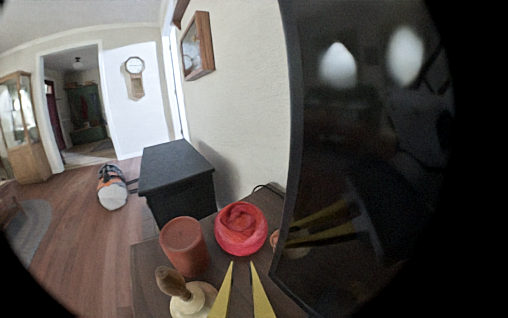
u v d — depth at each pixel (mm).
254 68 389
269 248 193
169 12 1401
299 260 72
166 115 2327
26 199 693
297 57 63
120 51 1835
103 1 1118
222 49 522
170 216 495
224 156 692
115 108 1915
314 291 52
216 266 173
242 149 529
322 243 56
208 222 278
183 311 76
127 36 1846
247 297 112
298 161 74
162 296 114
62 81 2825
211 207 595
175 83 2180
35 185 1006
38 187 988
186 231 176
